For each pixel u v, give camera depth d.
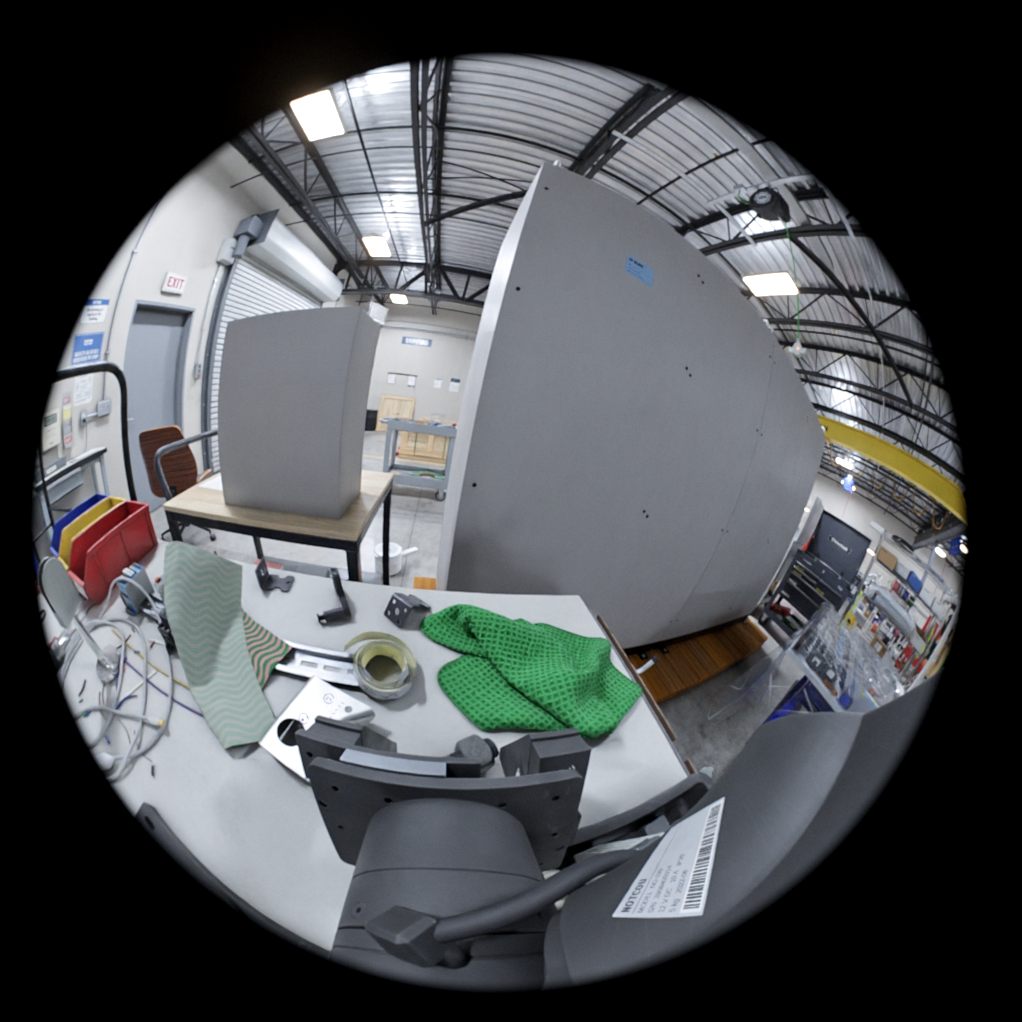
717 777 0.576
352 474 0.655
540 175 0.276
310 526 0.533
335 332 0.406
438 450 4.540
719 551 1.027
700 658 1.241
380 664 0.220
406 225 2.288
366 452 4.408
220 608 0.164
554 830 0.056
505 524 0.723
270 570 0.275
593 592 0.919
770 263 0.860
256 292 1.562
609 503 0.760
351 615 0.263
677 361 0.591
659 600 1.057
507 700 0.211
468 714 0.193
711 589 1.167
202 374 1.372
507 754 0.132
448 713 0.193
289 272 1.829
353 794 0.050
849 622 0.879
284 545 1.565
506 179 1.157
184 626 0.107
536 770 0.083
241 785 0.059
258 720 0.114
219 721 0.087
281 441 0.478
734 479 0.845
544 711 0.200
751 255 0.975
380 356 6.160
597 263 0.438
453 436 2.666
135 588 0.096
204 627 0.134
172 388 1.039
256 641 0.173
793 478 0.989
